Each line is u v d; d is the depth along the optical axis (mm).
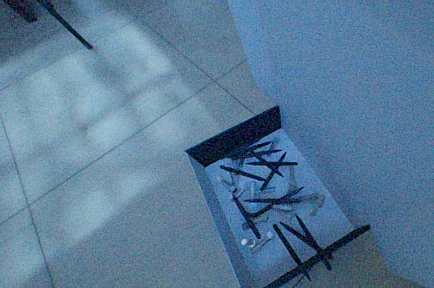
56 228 406
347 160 231
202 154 395
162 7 761
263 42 270
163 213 400
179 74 581
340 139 218
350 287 318
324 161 316
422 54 90
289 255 344
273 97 380
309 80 209
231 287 332
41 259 381
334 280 324
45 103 578
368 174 202
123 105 546
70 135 514
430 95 97
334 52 146
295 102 289
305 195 388
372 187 210
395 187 170
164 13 740
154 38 674
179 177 432
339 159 253
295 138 405
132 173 447
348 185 275
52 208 427
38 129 534
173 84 565
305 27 163
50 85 613
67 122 536
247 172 421
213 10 719
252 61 331
